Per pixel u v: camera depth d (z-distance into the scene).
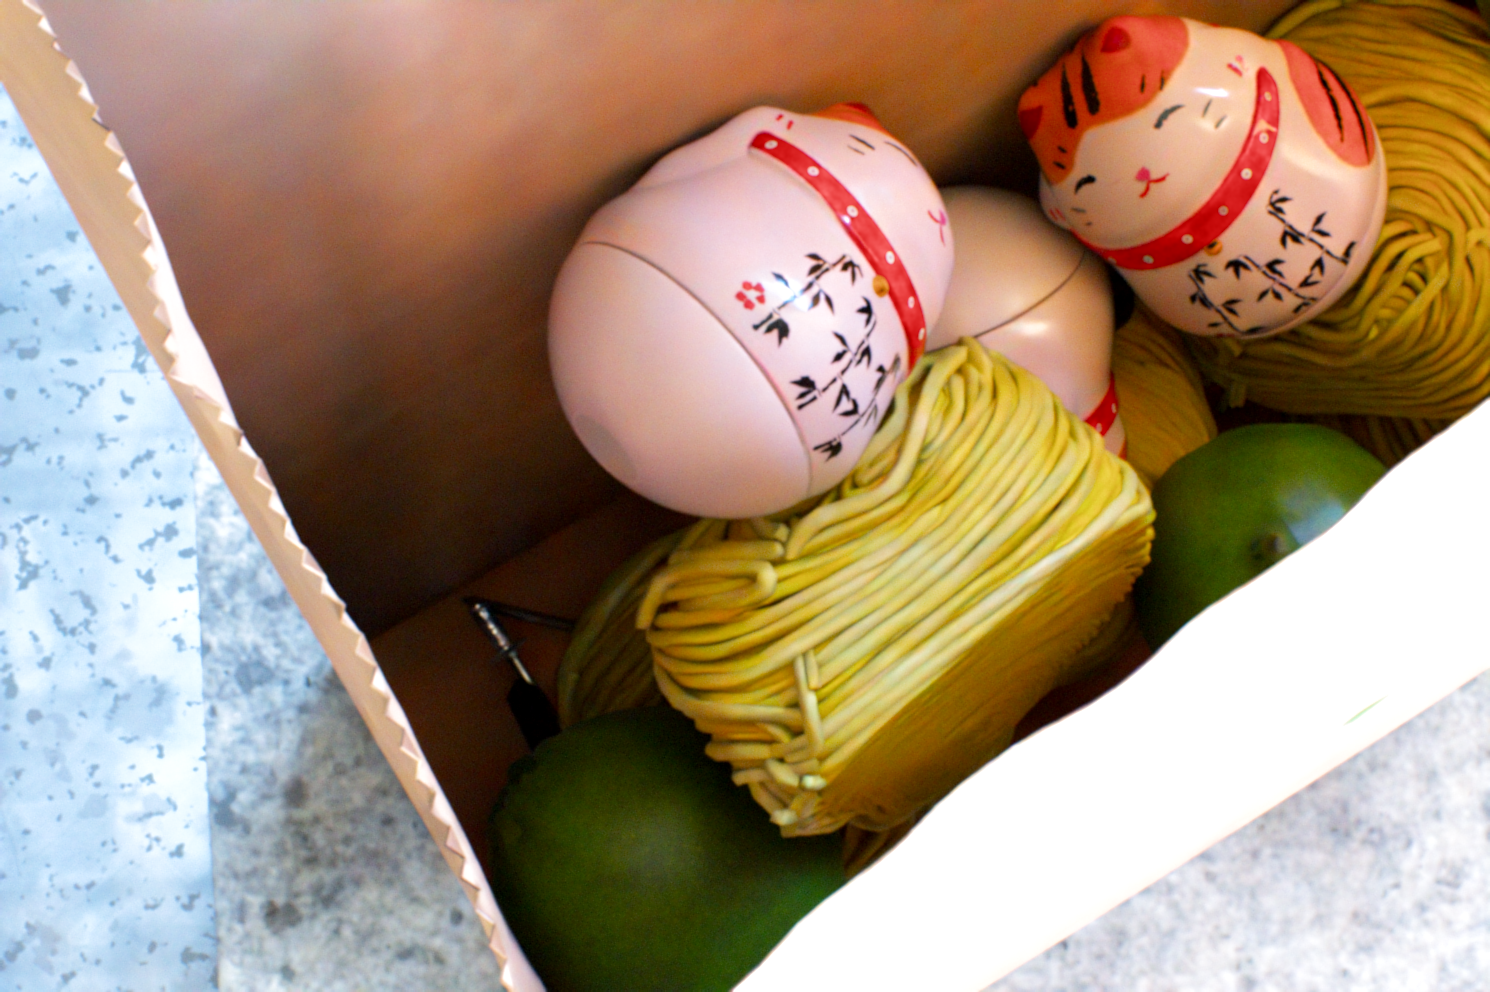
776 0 0.431
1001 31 0.497
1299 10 0.590
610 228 0.447
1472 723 0.640
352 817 0.631
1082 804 0.351
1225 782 0.498
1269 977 0.624
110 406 0.653
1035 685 0.525
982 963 0.518
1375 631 0.402
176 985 0.619
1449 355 0.558
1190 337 0.596
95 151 0.285
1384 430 0.613
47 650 0.636
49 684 0.634
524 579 0.645
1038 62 0.525
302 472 0.512
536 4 0.387
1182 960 0.625
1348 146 0.519
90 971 0.617
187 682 0.638
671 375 0.435
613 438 0.447
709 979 0.512
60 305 0.658
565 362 0.449
